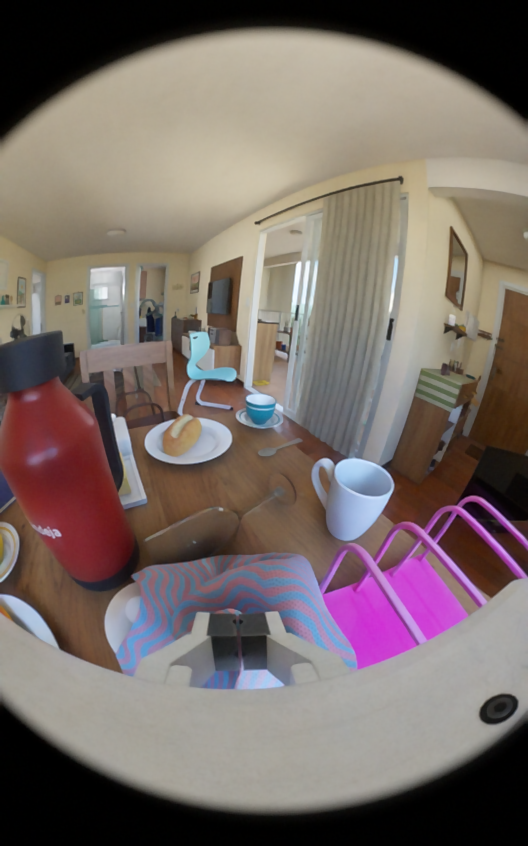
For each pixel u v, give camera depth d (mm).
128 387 877
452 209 1042
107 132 424
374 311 1422
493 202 728
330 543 309
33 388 116
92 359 741
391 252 1184
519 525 1121
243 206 2182
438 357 1657
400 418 1599
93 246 2903
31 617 98
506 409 2076
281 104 491
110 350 780
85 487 153
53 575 171
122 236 2792
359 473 336
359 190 1173
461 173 565
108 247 3214
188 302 5112
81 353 706
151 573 158
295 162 1178
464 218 1202
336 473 297
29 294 2351
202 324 4408
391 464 1845
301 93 376
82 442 149
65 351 3214
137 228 2579
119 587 198
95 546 166
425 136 465
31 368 106
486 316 2064
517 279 1510
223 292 3184
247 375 3208
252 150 1029
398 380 1442
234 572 140
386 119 450
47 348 115
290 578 116
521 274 1432
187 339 3961
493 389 2202
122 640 105
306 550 297
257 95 407
